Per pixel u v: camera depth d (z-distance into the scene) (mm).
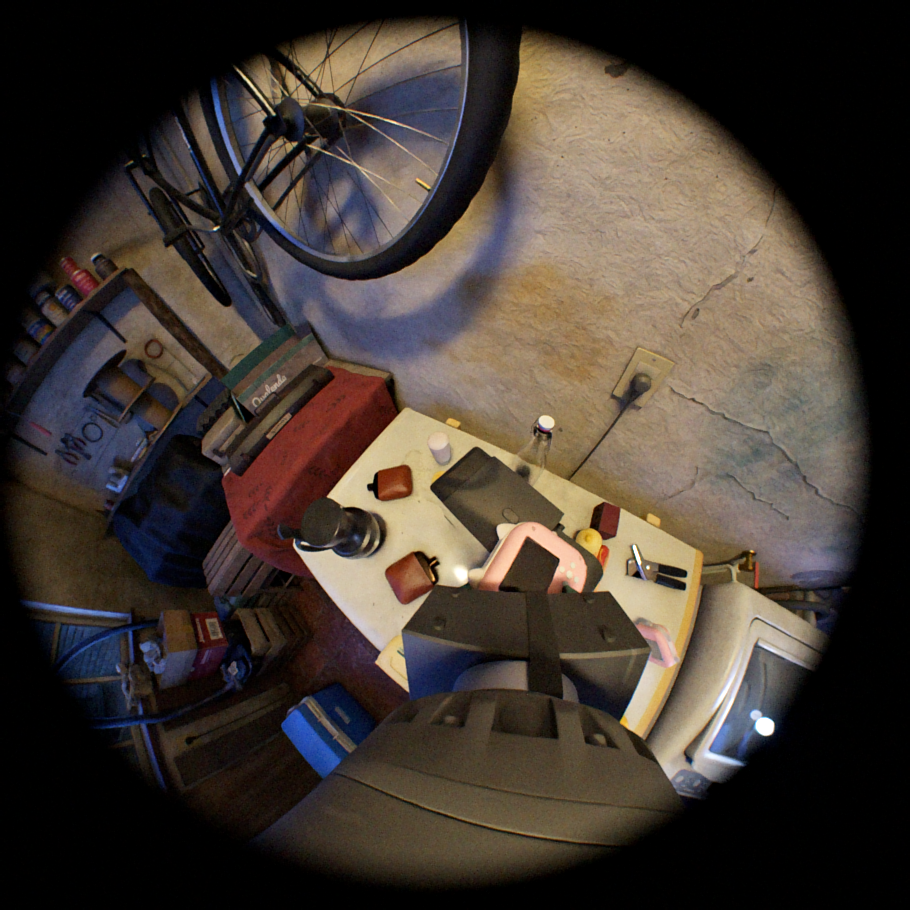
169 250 384
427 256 332
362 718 654
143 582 533
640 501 469
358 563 470
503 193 169
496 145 89
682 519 375
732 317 93
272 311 914
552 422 280
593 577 157
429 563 420
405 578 401
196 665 391
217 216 221
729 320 98
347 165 187
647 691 161
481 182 137
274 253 518
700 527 333
